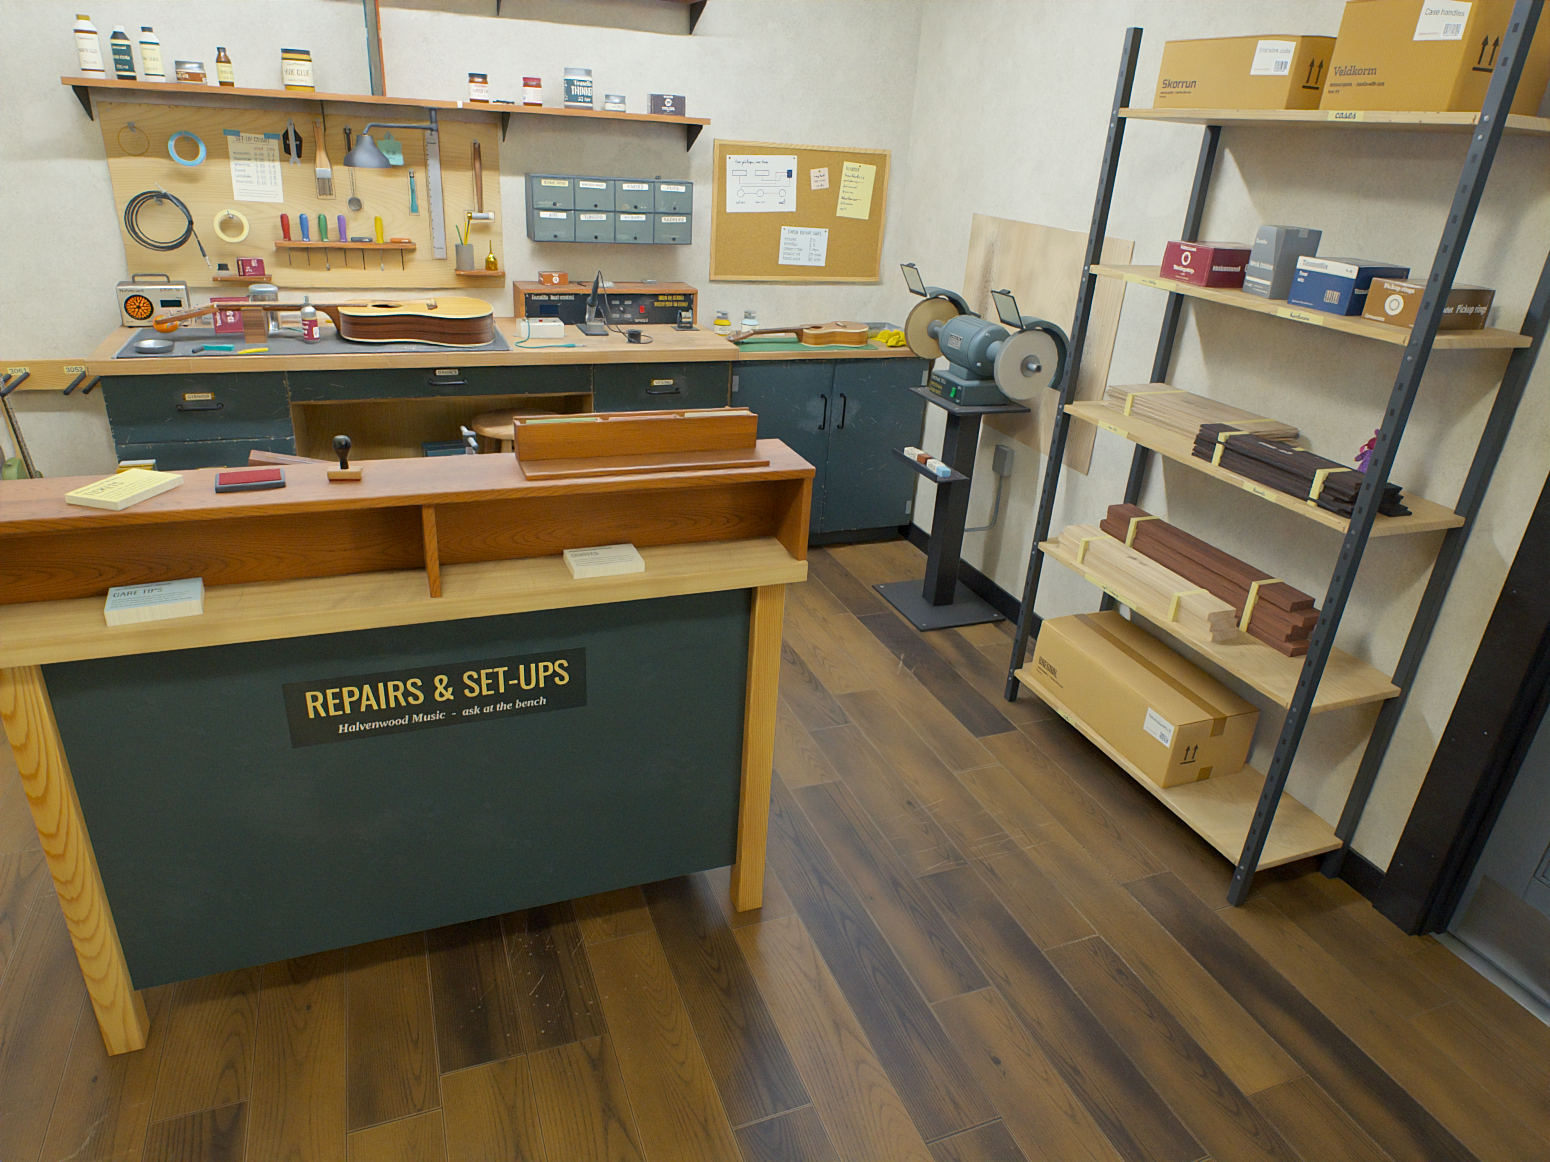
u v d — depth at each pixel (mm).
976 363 3296
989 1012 2025
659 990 2025
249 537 1625
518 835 1964
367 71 3283
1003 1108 1822
